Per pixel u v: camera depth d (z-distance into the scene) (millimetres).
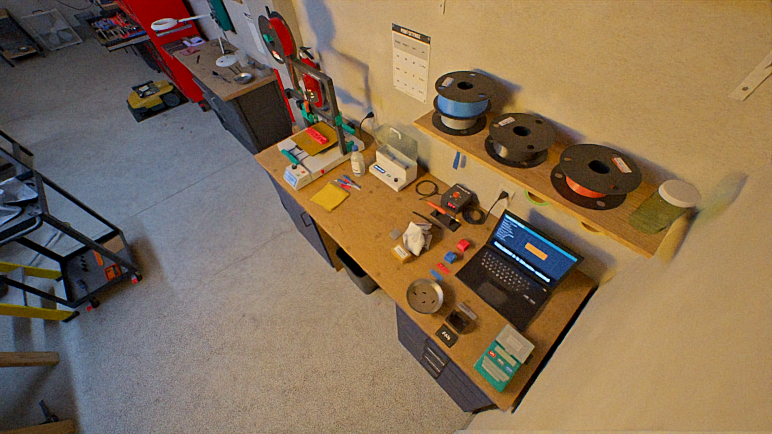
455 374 1217
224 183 2918
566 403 628
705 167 708
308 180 1558
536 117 923
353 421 1653
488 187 1315
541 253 1097
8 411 1776
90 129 3650
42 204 1675
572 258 1016
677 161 743
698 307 456
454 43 1023
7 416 1760
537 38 819
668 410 355
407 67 1256
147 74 4521
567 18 742
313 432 1632
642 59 680
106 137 3523
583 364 705
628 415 414
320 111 1468
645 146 776
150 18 2908
